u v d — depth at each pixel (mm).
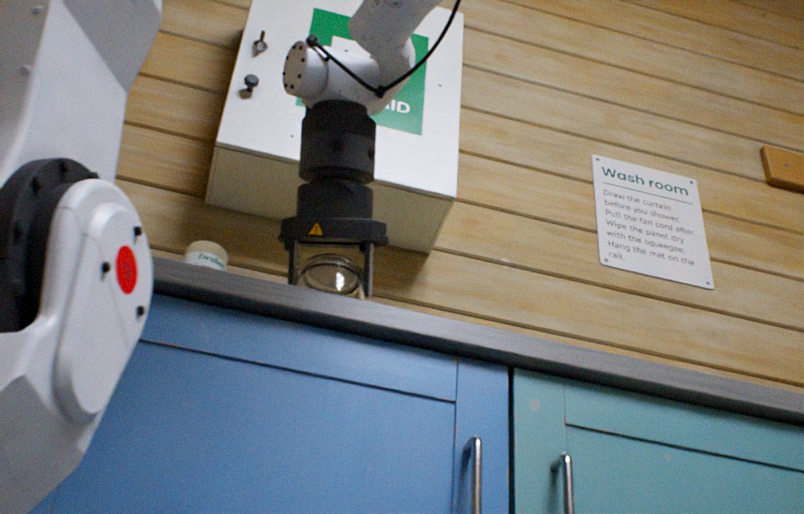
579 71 1971
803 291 1761
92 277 557
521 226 1672
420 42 1666
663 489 996
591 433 1014
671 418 1049
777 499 1026
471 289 1561
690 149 1916
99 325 561
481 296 1557
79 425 550
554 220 1702
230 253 1479
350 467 919
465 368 1017
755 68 2145
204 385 930
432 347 1024
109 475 854
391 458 936
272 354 966
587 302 1609
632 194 1791
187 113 1625
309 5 1647
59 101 627
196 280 975
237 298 978
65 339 532
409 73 1116
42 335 520
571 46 2014
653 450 1021
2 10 630
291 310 988
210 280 979
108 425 881
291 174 1456
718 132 1972
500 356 1029
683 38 2138
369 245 1119
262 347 968
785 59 2195
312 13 1636
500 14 2015
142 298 618
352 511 893
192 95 1652
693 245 1753
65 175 600
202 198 1530
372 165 1138
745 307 1698
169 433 892
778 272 1773
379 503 905
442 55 1661
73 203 564
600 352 1056
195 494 864
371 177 1147
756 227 1830
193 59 1704
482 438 972
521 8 2046
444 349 1025
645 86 2000
